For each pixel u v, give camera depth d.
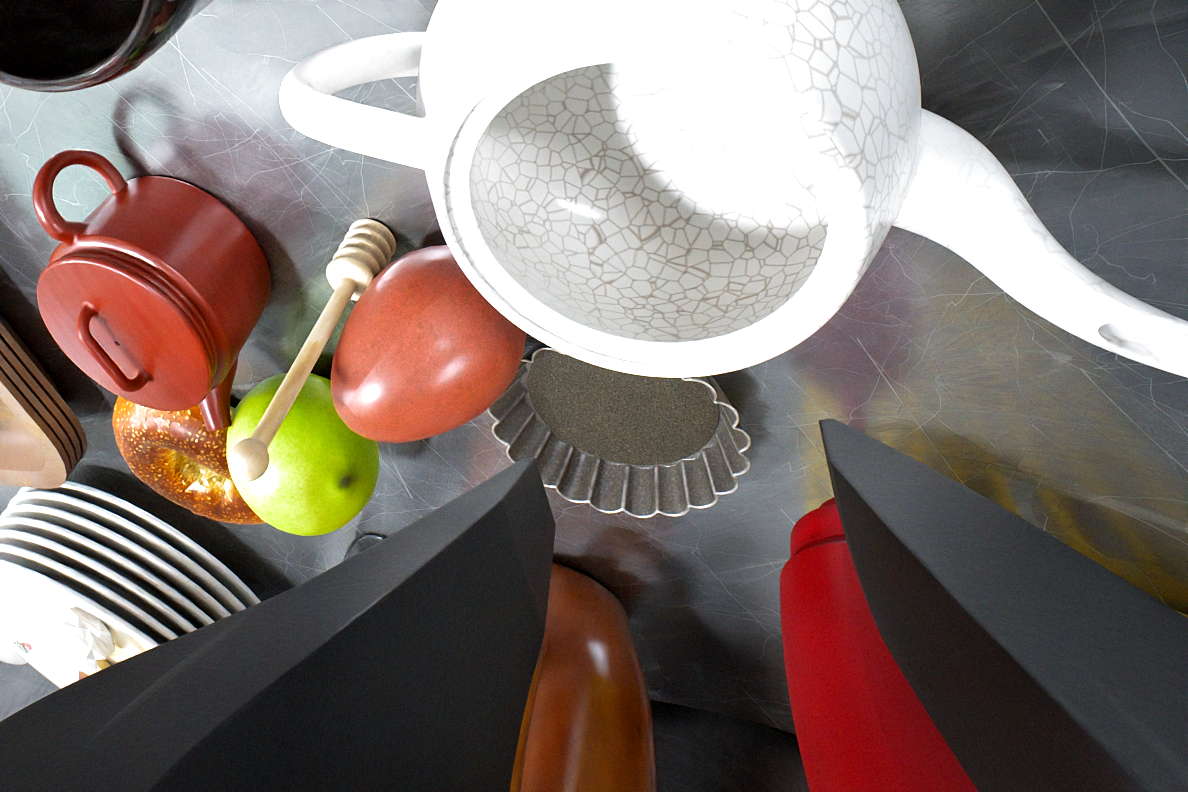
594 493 0.347
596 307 0.244
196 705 0.053
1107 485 0.270
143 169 0.377
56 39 0.265
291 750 0.055
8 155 0.411
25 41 0.263
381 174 0.324
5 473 0.513
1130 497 0.269
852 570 0.240
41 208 0.341
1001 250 0.178
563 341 0.218
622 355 0.214
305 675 0.058
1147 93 0.210
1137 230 0.227
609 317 0.239
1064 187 0.228
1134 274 0.233
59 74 0.242
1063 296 0.166
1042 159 0.227
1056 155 0.225
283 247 0.367
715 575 0.367
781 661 0.380
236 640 0.063
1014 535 0.057
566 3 0.183
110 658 0.530
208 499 0.452
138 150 0.372
